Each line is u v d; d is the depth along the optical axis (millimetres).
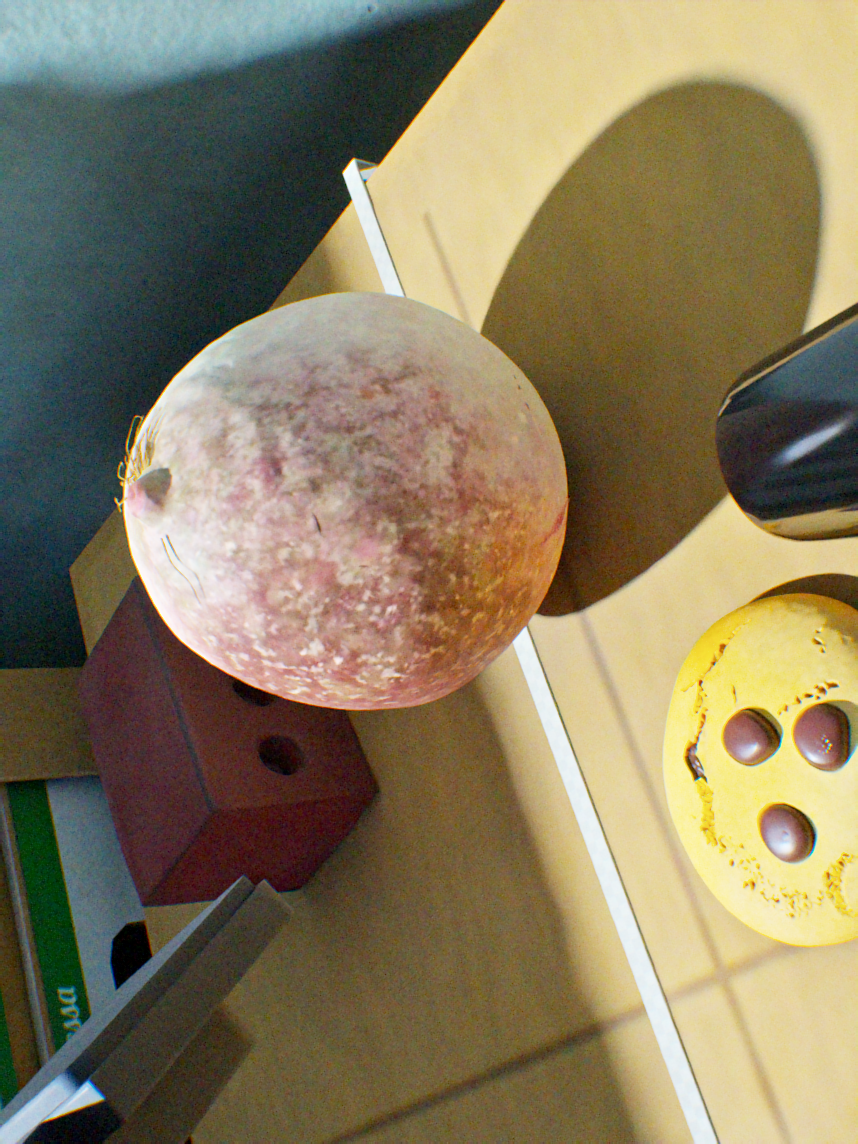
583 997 307
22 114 422
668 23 298
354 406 253
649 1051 292
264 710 366
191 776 346
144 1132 133
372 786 368
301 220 505
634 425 302
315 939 390
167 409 265
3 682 570
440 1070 345
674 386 293
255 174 476
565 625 316
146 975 147
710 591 283
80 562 522
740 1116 273
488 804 334
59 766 564
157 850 358
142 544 264
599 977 304
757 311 277
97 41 407
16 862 541
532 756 323
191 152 458
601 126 313
